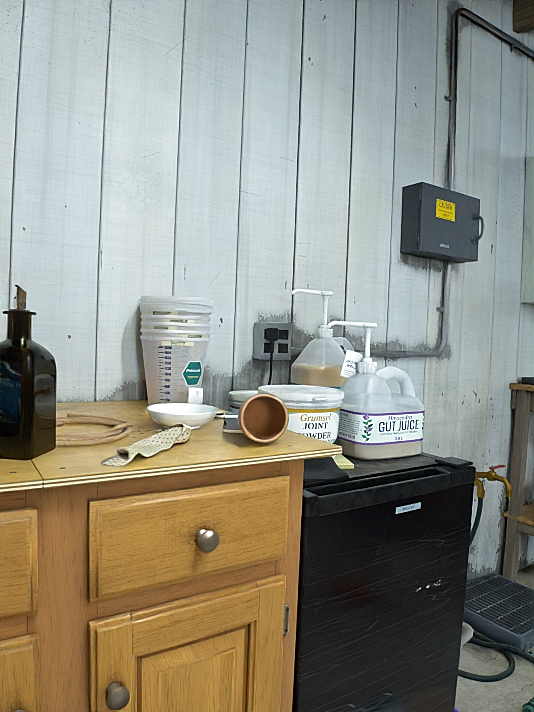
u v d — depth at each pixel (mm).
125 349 1291
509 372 2194
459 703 1464
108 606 680
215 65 1374
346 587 928
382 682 999
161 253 1326
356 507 926
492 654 1711
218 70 1380
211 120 1378
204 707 747
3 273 1129
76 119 1190
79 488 652
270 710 814
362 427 1127
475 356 2058
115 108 1239
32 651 610
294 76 1514
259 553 784
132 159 1270
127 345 1293
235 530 758
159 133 1303
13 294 1143
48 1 1136
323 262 1612
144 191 1292
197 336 1198
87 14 1185
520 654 1665
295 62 1513
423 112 1821
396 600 1004
